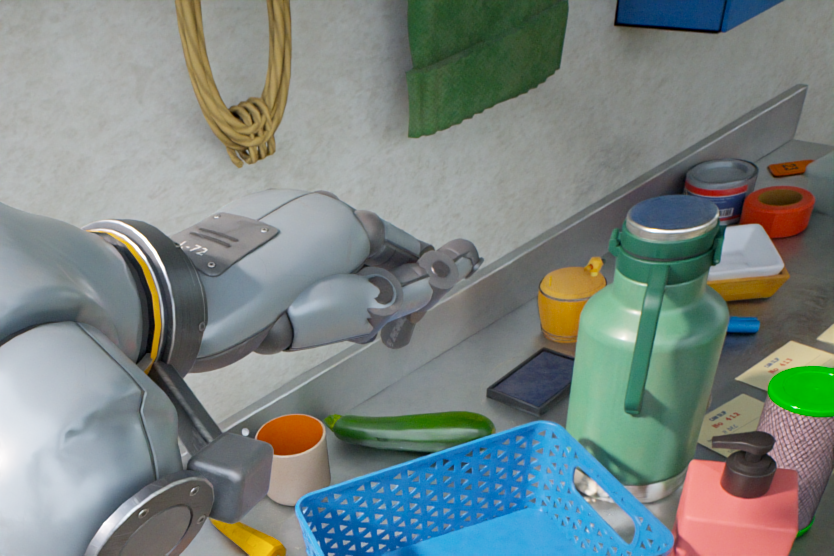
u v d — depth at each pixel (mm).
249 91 815
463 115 883
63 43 702
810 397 720
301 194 348
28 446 209
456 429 956
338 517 859
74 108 734
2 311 219
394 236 353
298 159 884
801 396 723
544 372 1049
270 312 317
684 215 715
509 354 1111
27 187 747
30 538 214
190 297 289
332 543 879
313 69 840
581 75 1043
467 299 1114
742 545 690
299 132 868
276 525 980
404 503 865
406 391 1104
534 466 867
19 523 212
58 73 712
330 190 926
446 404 1067
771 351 1002
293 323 326
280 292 317
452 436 960
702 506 696
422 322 1089
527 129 1040
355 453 1039
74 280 243
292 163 882
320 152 894
